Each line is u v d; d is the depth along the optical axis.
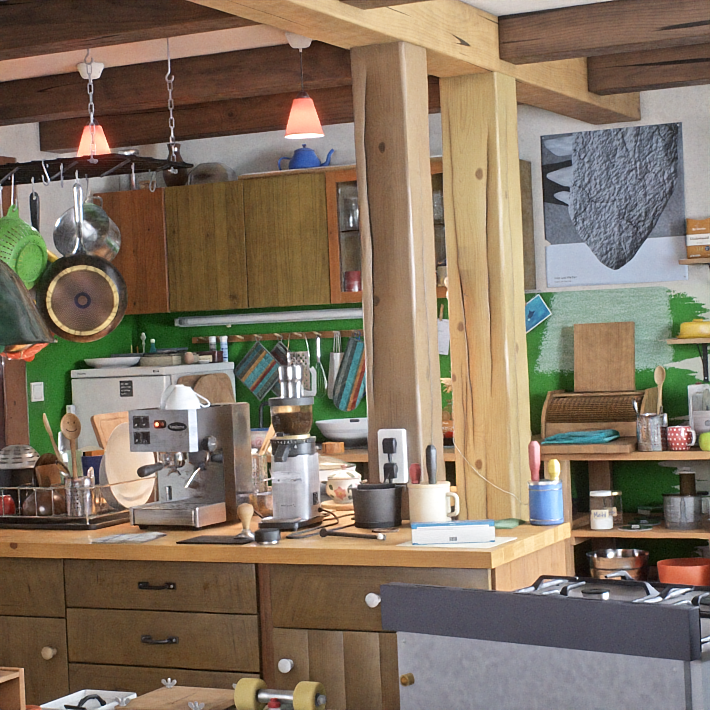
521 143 6.915
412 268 4.611
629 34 5.056
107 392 7.124
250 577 4.220
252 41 5.506
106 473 4.827
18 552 4.504
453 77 5.290
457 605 2.801
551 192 6.860
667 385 6.672
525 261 6.795
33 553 4.482
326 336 7.328
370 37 4.523
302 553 4.117
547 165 6.865
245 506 4.324
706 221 6.461
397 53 4.608
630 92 6.135
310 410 7.392
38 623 4.518
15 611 4.552
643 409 6.430
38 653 4.521
